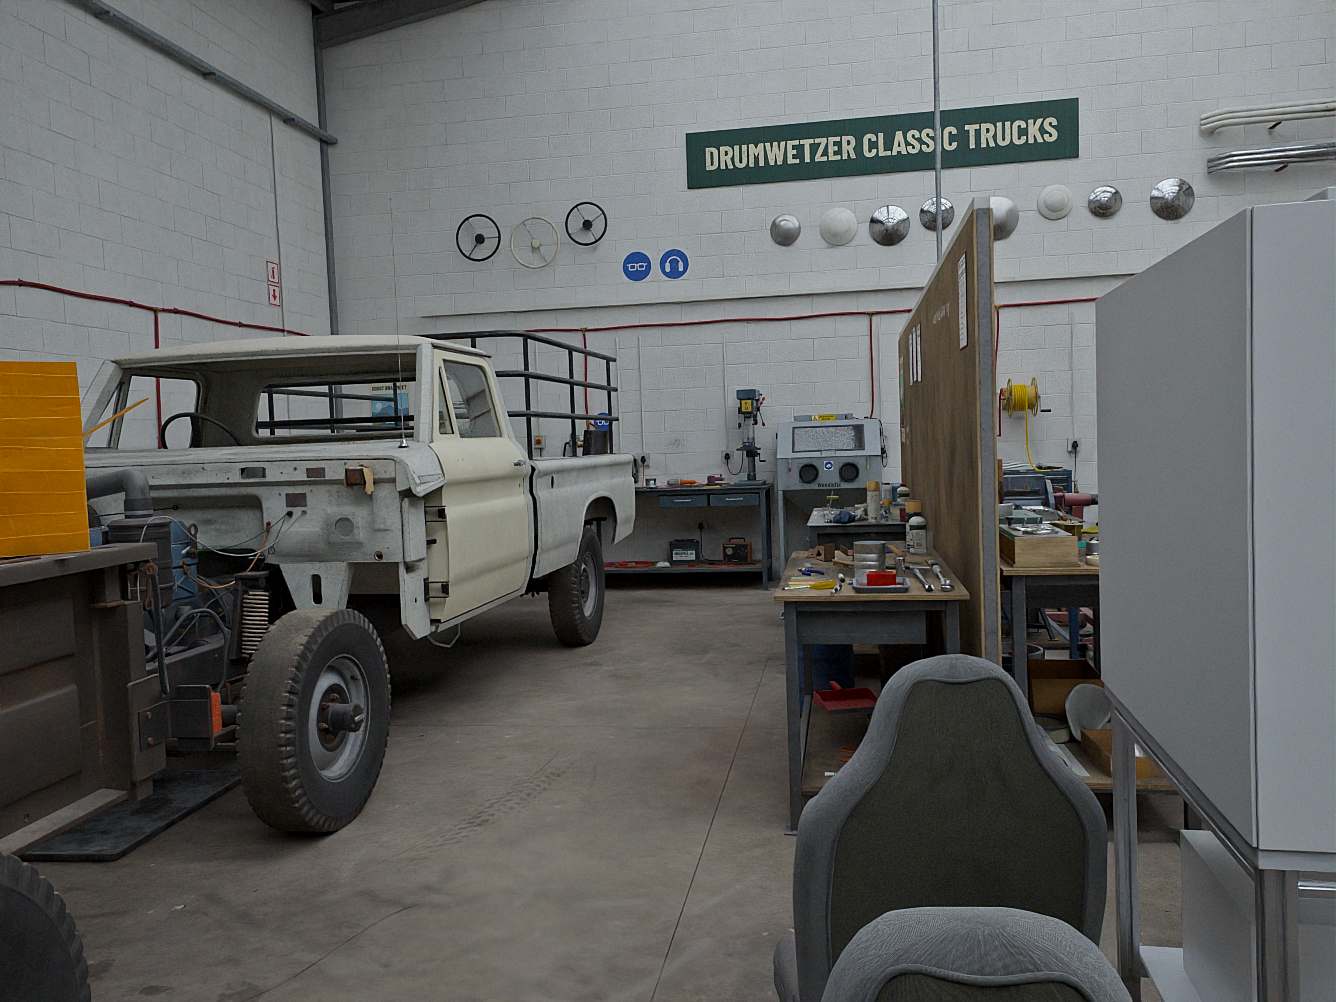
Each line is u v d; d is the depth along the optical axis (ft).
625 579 33.211
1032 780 5.580
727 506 32.554
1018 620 11.077
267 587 15.583
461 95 33.201
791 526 32.261
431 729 16.580
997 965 2.740
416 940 9.500
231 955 9.377
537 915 9.899
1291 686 4.344
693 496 30.465
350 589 15.699
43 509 7.436
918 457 19.806
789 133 31.557
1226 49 29.540
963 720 5.553
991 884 5.734
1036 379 30.845
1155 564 5.824
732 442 32.414
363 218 33.963
